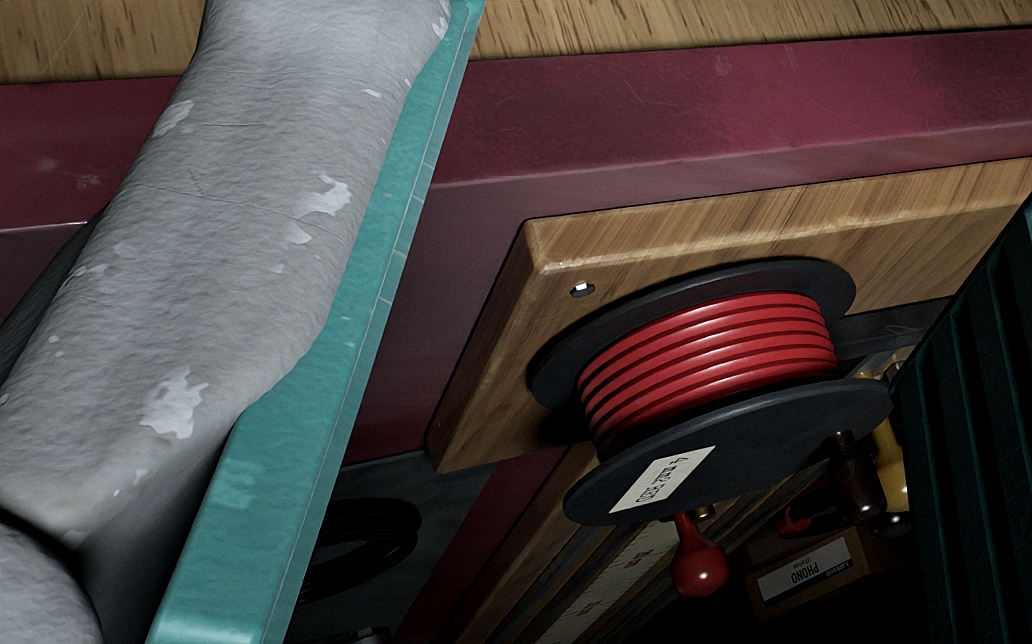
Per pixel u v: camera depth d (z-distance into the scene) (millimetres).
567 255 338
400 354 389
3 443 50
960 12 428
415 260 339
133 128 286
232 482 52
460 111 321
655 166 340
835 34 400
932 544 93
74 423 51
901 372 106
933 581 92
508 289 355
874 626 1108
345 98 68
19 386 52
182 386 53
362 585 601
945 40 404
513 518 603
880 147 380
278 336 57
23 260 277
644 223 352
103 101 286
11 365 57
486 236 341
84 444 51
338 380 57
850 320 450
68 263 62
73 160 278
